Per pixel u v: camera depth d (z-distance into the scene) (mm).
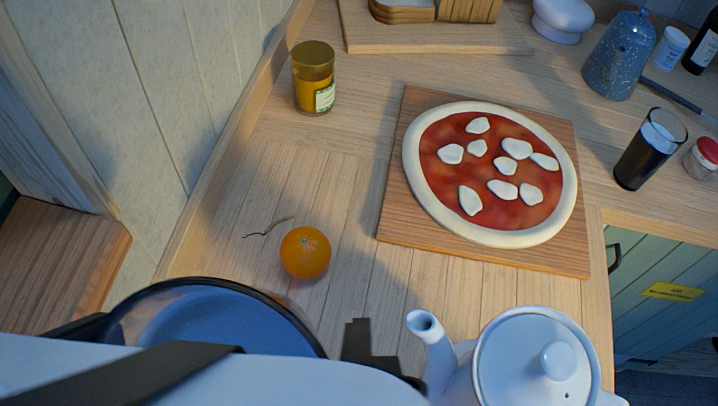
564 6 773
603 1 870
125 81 334
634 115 719
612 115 713
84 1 258
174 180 464
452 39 769
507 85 735
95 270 302
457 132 635
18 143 266
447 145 614
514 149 617
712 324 871
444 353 303
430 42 759
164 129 419
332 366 51
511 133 641
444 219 547
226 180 582
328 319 495
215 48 492
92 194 316
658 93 765
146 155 395
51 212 327
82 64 276
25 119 239
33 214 325
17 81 215
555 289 523
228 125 573
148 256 434
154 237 441
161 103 401
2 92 220
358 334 103
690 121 726
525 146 622
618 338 1029
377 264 536
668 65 797
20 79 217
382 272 531
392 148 640
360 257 541
